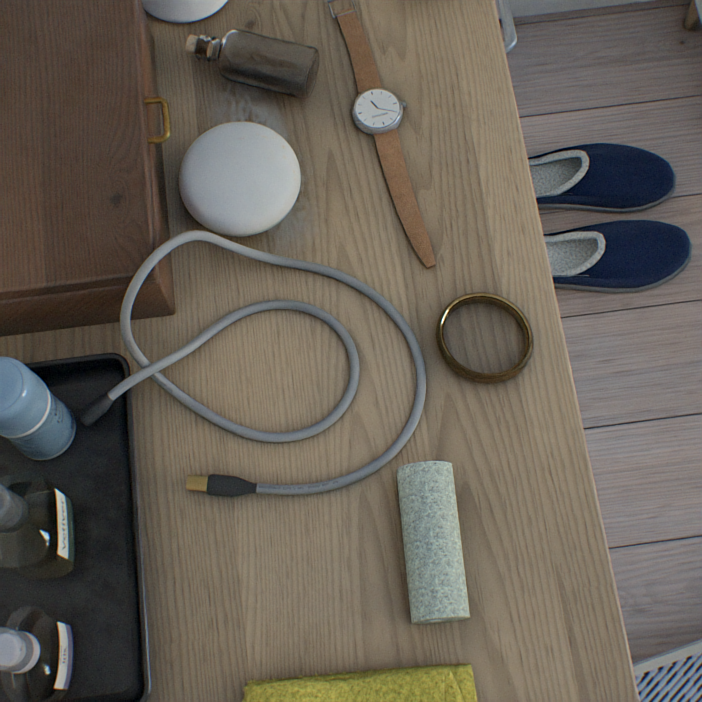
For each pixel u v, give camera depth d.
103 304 0.744
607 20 1.827
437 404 0.756
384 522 0.729
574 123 1.762
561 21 1.827
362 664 0.699
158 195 0.766
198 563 0.722
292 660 0.700
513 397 0.757
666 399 1.606
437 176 0.815
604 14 1.833
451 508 0.699
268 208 0.763
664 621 1.501
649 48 1.808
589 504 0.731
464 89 0.840
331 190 0.812
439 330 0.757
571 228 1.700
